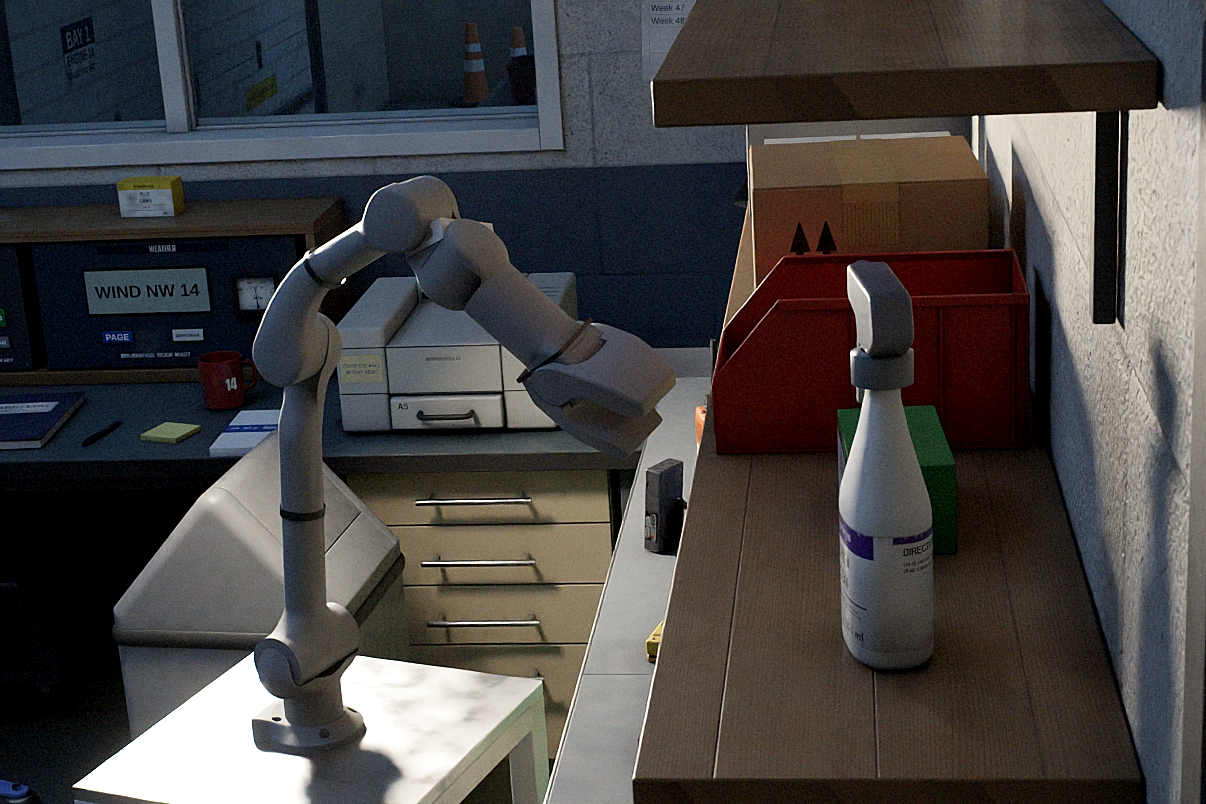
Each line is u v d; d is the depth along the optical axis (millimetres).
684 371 3825
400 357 3571
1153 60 969
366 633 3262
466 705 2345
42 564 4104
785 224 1761
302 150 4084
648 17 3941
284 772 2213
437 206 2006
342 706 2291
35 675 4183
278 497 3233
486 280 1977
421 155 4075
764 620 1305
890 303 1161
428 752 2239
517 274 1994
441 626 3617
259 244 3919
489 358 3554
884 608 1207
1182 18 916
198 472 3569
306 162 4104
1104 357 1228
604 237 4086
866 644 1220
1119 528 1177
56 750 4205
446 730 2287
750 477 1560
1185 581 939
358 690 2399
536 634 3650
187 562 3140
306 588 2224
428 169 4082
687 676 1232
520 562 3564
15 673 4186
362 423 3616
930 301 1554
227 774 2216
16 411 3821
